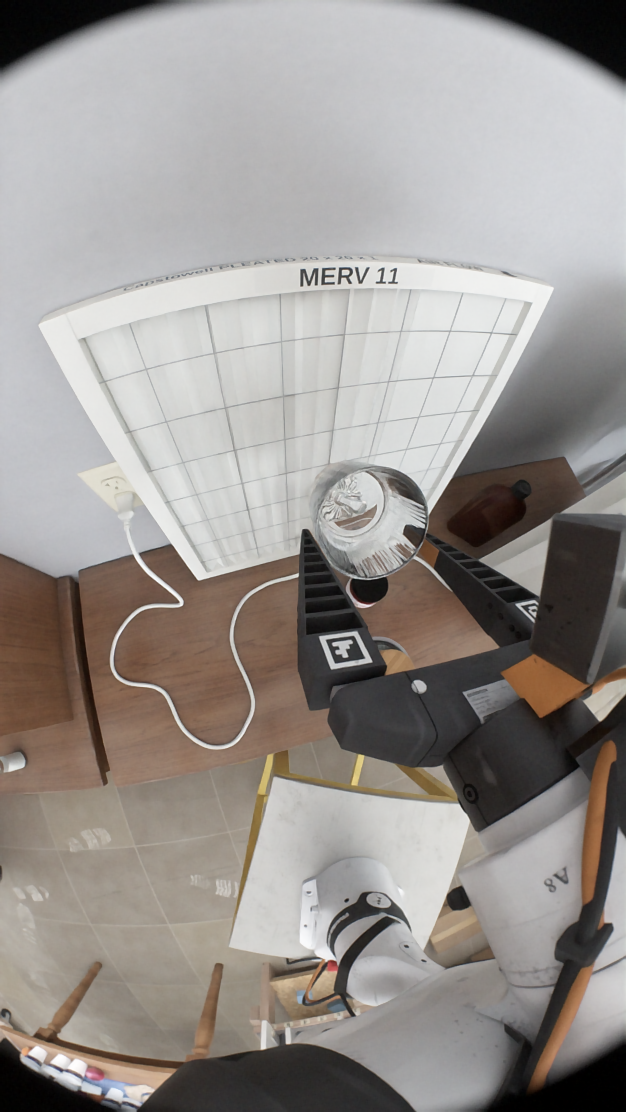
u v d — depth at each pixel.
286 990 0.761
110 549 0.573
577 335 0.332
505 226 0.185
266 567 0.631
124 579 0.604
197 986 0.813
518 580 0.466
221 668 0.567
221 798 1.183
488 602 0.177
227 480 0.403
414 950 0.229
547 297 0.248
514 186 0.144
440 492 0.583
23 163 0.067
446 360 0.322
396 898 0.363
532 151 0.107
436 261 0.220
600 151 0.081
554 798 0.068
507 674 0.102
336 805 0.470
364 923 0.289
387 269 0.212
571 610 0.070
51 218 0.112
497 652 0.130
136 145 0.091
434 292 0.242
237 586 0.616
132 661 0.558
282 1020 0.748
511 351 0.315
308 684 0.129
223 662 0.570
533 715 0.089
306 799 0.471
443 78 0.063
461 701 0.108
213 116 0.088
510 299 0.262
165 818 1.133
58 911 0.876
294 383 0.299
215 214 0.155
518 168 0.127
